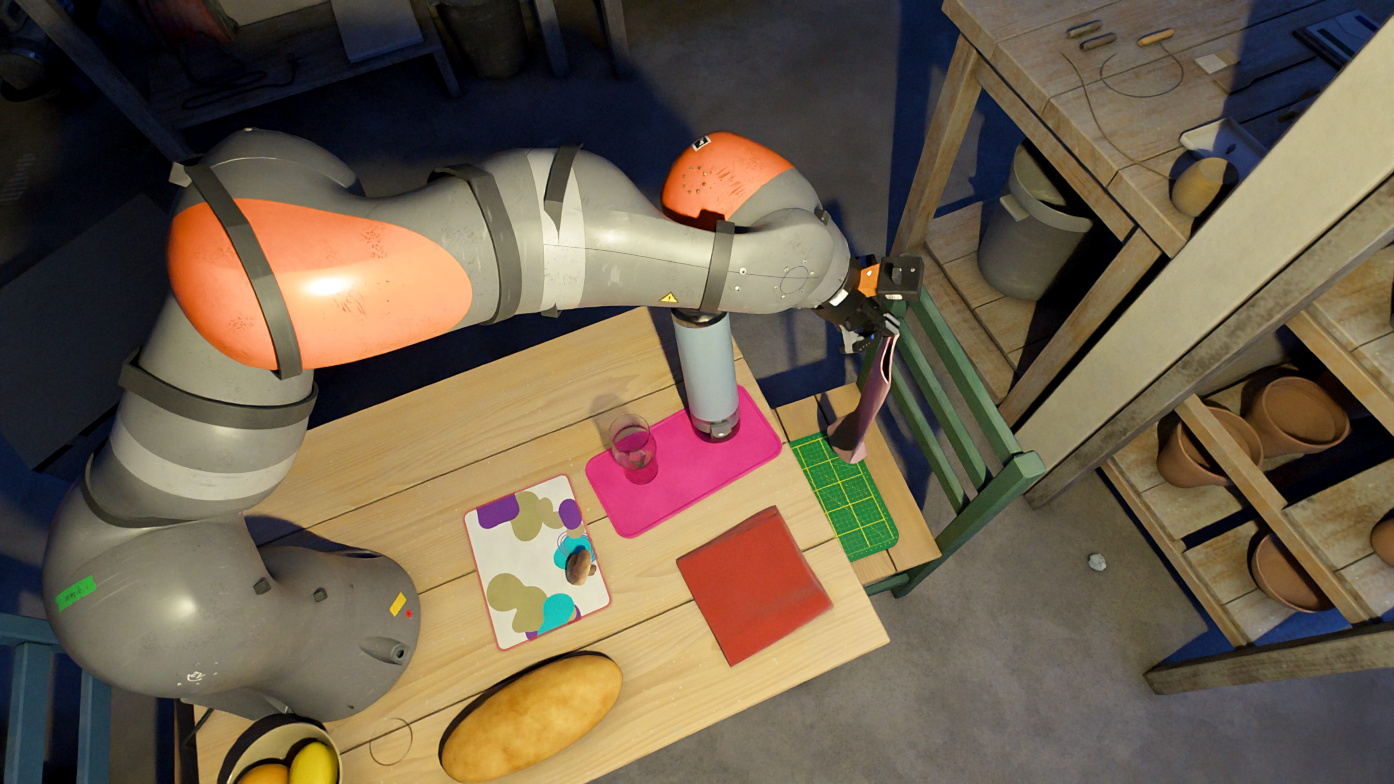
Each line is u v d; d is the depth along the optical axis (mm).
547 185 540
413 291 488
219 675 685
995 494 1054
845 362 2045
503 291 537
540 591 1041
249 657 707
